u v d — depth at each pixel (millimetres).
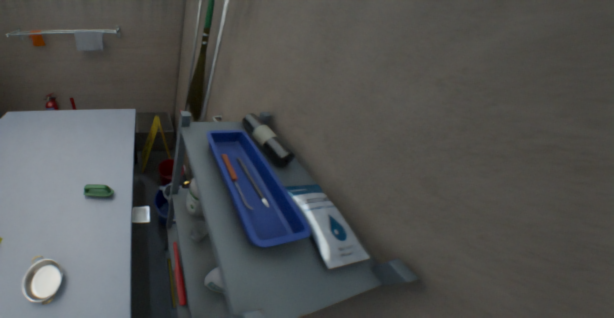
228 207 347
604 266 150
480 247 180
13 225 752
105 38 1862
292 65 490
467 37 182
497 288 177
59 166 1061
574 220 153
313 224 296
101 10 1688
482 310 184
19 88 2054
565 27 153
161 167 1834
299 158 479
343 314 315
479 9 178
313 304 217
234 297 229
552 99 154
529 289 167
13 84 2010
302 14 435
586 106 148
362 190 309
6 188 900
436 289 205
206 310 470
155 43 1966
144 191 1781
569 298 159
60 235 750
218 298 496
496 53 170
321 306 214
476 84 177
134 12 1742
